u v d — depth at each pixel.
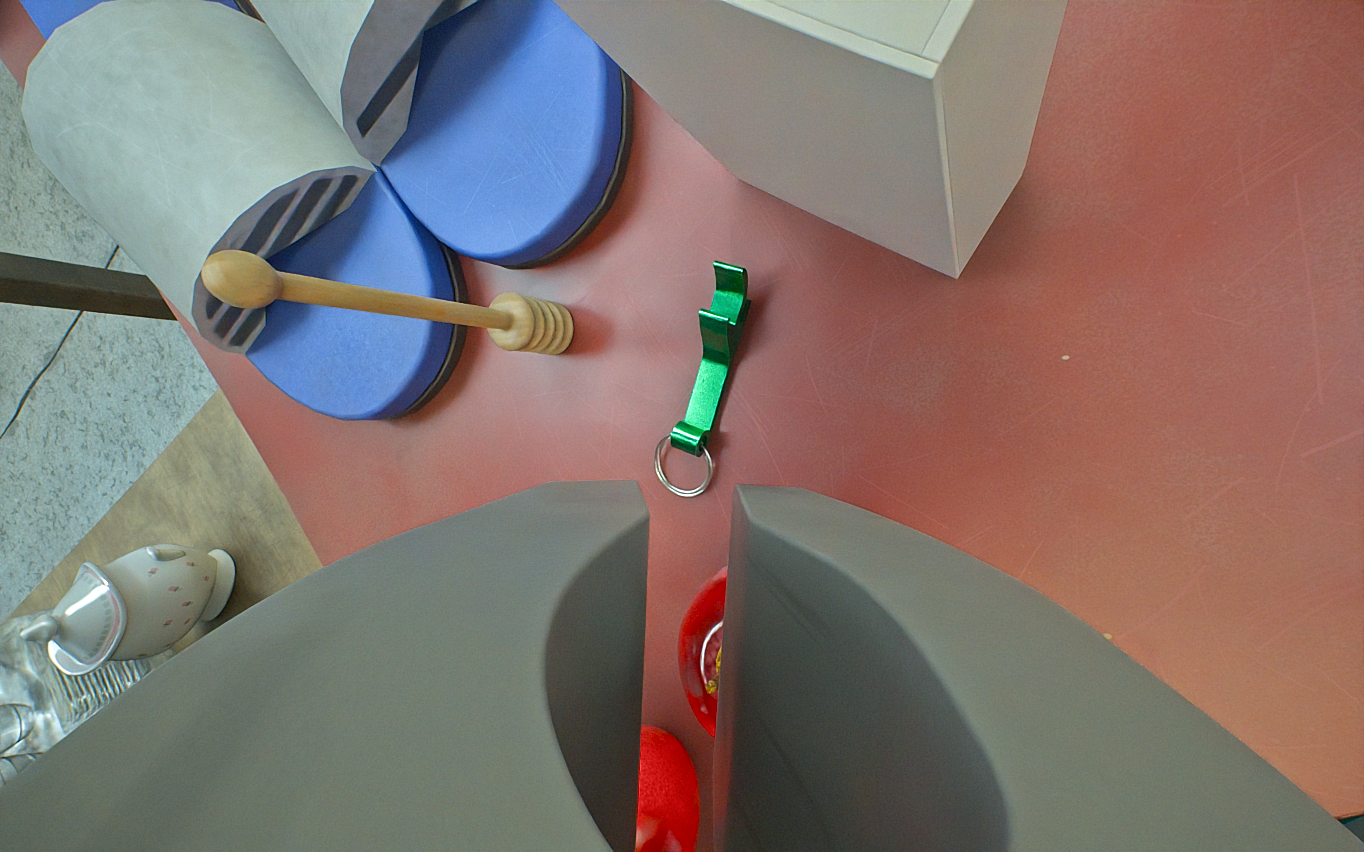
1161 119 0.162
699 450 0.212
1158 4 0.161
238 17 0.248
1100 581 0.172
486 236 0.224
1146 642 0.169
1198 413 0.162
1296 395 0.155
